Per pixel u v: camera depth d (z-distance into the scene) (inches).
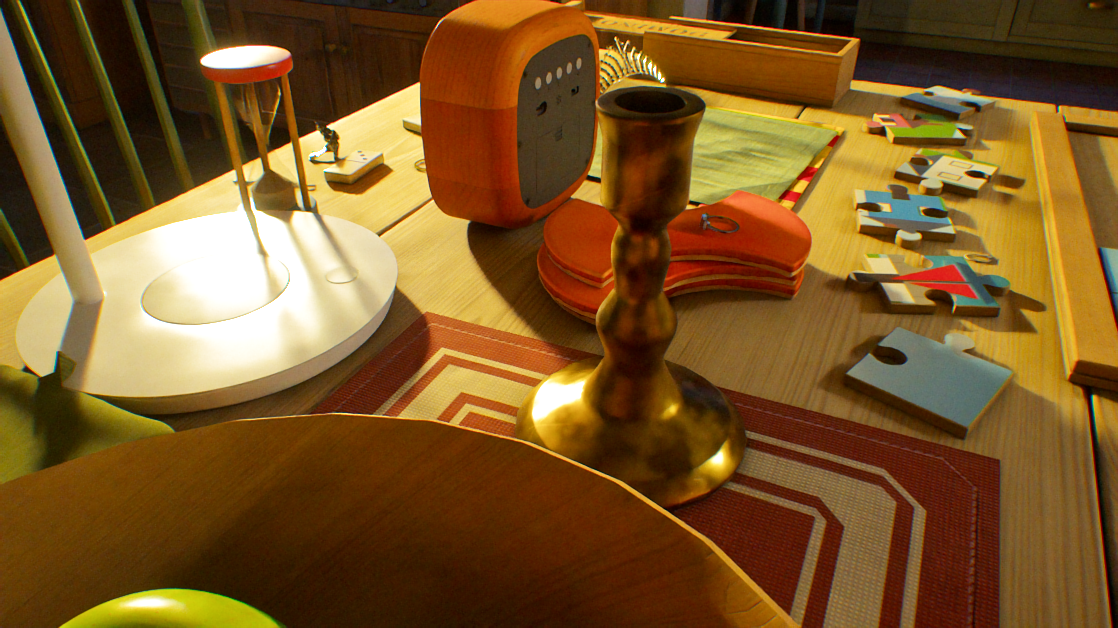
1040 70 138.38
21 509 8.03
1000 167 24.07
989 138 26.12
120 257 18.11
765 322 16.99
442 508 8.83
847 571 11.40
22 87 14.22
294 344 15.12
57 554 8.23
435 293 17.98
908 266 18.49
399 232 20.51
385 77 90.07
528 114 18.36
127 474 8.46
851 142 25.83
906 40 151.52
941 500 12.54
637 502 7.80
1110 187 22.31
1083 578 11.41
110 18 114.31
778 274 17.40
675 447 12.58
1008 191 22.61
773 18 115.12
